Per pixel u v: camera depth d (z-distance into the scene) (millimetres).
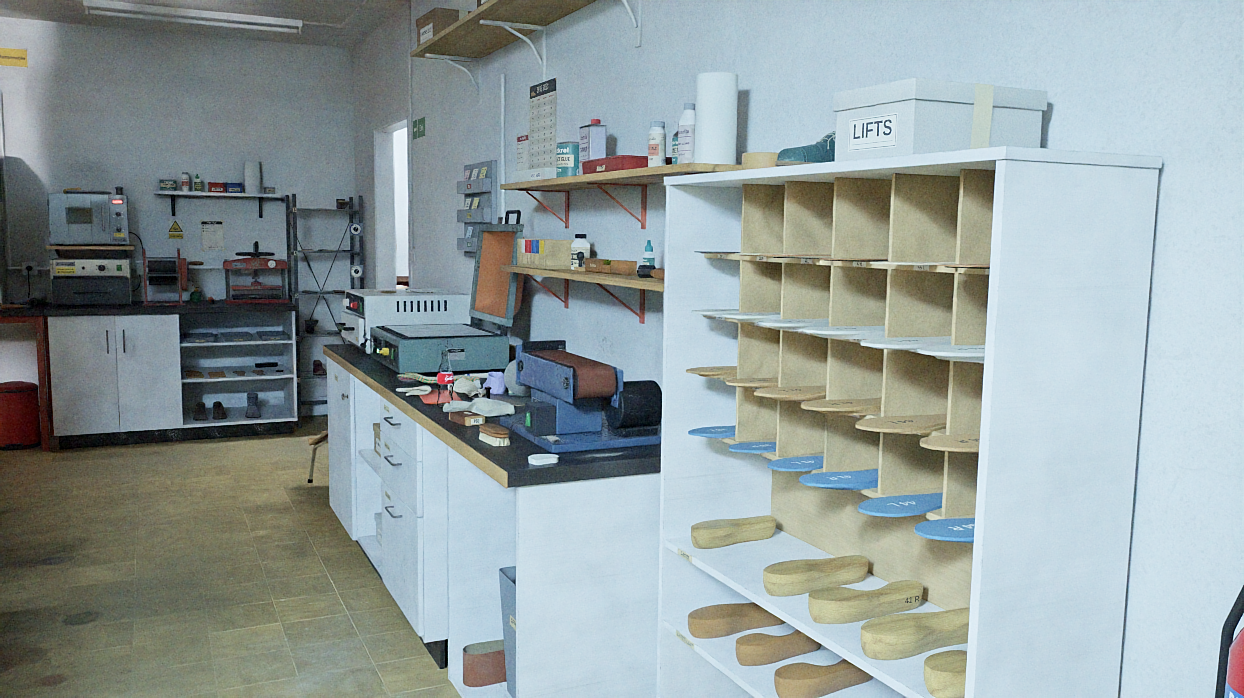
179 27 6712
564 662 2430
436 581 3225
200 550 4426
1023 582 1508
